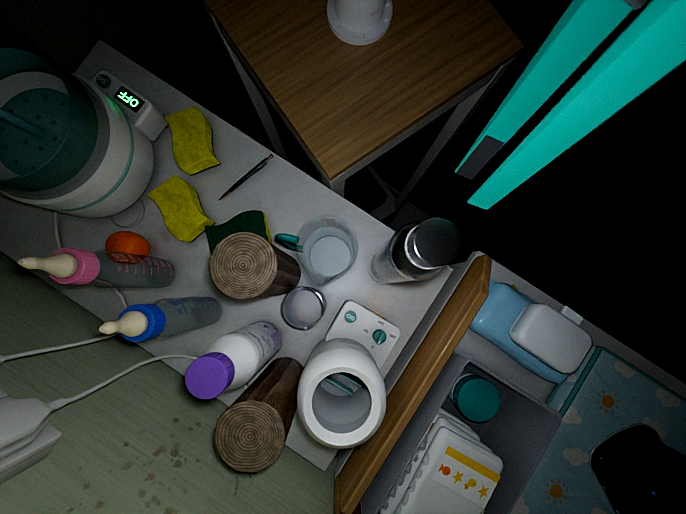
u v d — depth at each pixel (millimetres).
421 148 1310
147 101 359
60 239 389
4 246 389
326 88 381
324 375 255
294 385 309
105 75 356
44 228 391
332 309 388
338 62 384
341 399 340
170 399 344
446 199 1296
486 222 1291
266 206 396
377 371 268
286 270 283
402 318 388
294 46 385
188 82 1137
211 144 393
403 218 1291
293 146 1307
